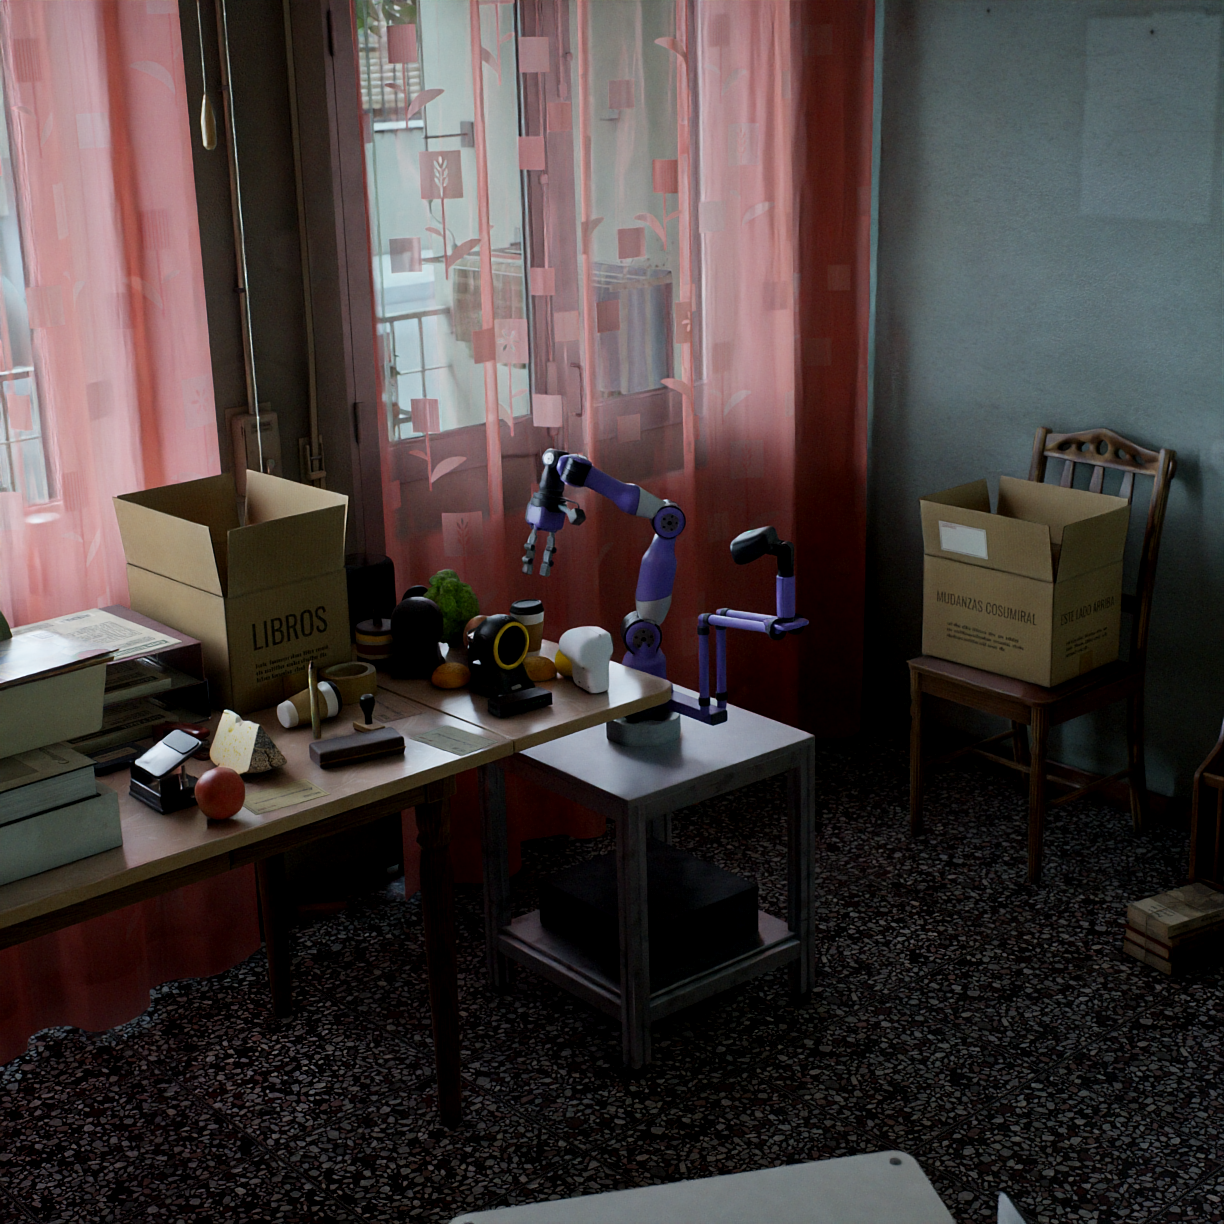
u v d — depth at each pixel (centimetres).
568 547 445.7
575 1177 338.6
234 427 404.2
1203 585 453.4
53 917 290.3
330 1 404.2
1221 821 418.7
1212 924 405.4
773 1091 363.4
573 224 459.4
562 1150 346.7
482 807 391.2
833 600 519.0
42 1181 342.1
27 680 287.0
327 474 424.2
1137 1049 374.1
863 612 524.9
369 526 437.1
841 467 508.6
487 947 400.7
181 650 347.0
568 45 448.0
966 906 434.8
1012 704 438.7
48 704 293.6
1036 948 414.7
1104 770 486.0
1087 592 436.5
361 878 451.1
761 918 398.6
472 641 366.8
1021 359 478.3
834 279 494.5
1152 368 451.2
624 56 437.6
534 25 440.4
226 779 299.7
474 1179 338.9
